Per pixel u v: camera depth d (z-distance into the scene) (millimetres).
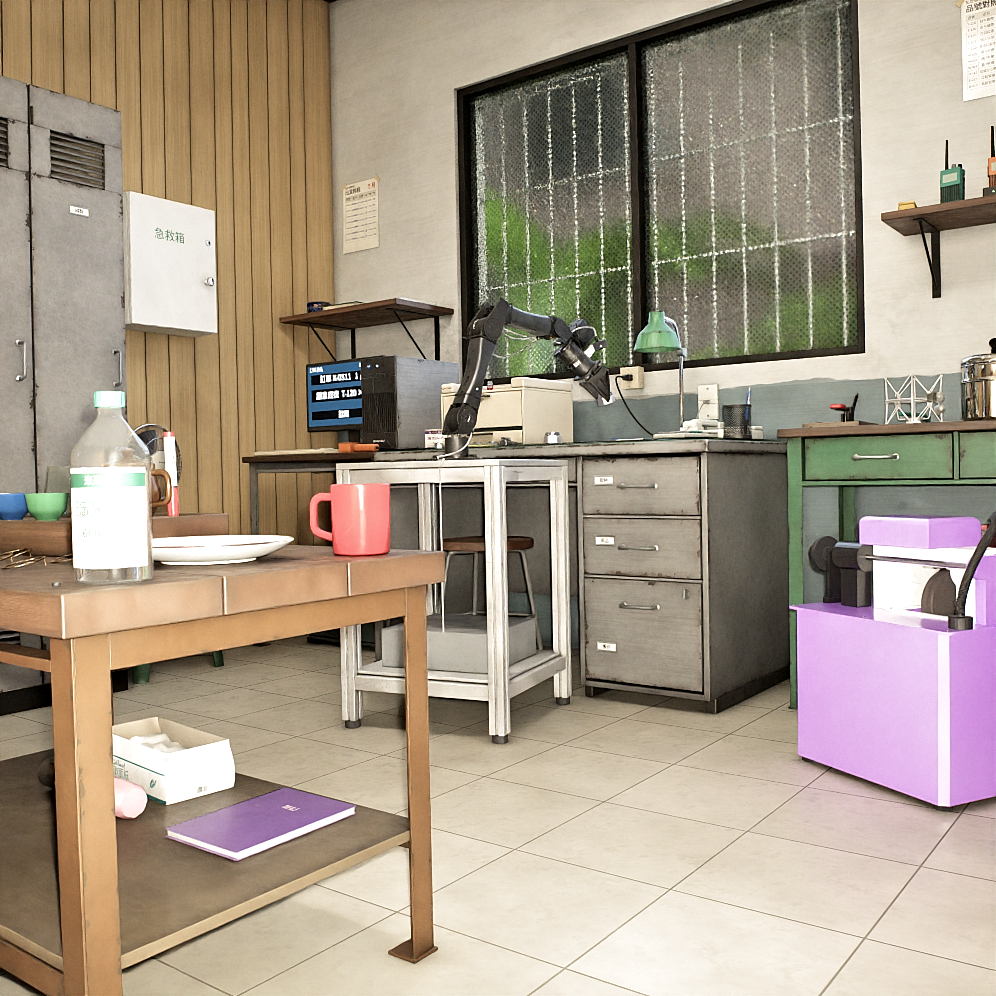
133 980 1277
